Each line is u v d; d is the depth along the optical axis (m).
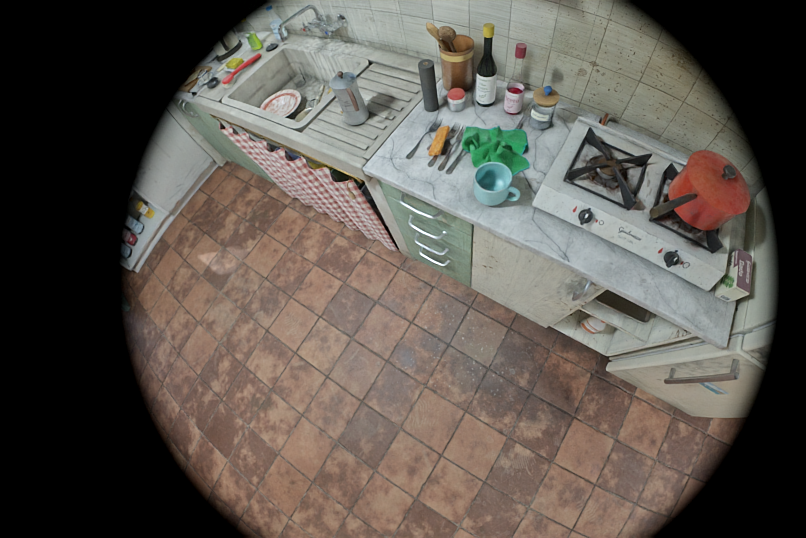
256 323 1.691
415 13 0.949
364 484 1.358
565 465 1.334
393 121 1.009
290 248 1.858
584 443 1.362
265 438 1.455
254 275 1.805
